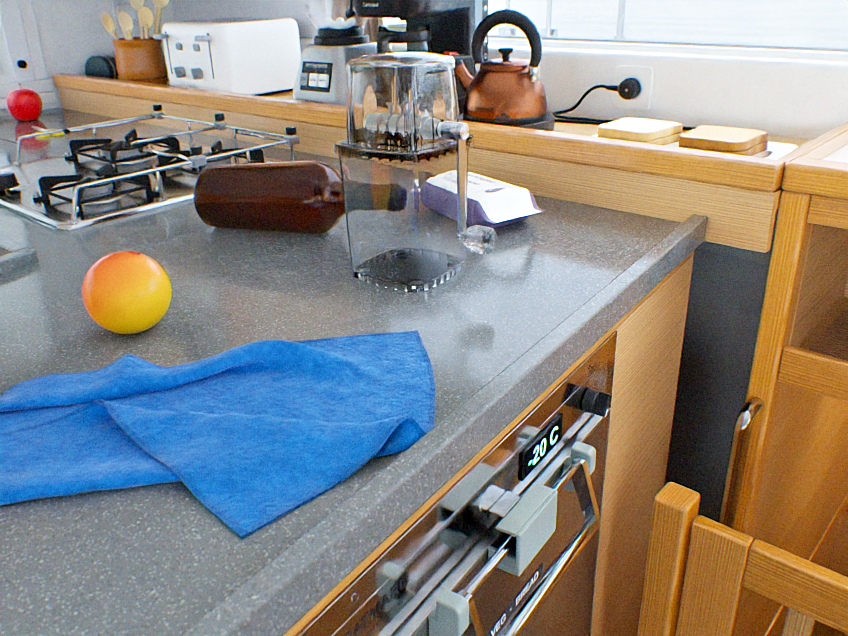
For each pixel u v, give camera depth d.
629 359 0.869
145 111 1.814
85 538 0.463
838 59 1.191
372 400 0.600
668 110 1.361
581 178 1.081
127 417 0.564
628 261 0.873
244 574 0.431
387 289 0.816
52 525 0.475
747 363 1.464
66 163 1.410
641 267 0.813
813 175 0.887
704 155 0.949
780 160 0.913
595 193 1.074
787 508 1.341
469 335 0.707
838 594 0.786
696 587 0.907
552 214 1.049
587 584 0.890
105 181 1.068
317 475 0.508
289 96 1.817
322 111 1.385
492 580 0.645
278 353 0.650
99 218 1.073
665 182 0.998
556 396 0.701
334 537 0.437
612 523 0.964
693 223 0.946
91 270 0.693
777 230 0.940
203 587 0.423
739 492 1.046
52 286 0.854
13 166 1.400
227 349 0.695
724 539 0.858
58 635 0.394
